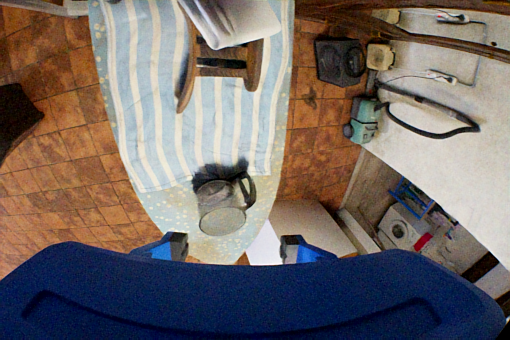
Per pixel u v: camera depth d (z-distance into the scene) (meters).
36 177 1.041
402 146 1.312
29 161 0.962
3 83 0.636
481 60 0.550
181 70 0.308
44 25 0.609
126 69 0.277
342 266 0.072
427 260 0.060
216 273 0.070
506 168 0.509
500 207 0.539
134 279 0.058
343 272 0.068
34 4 0.342
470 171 0.755
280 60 0.345
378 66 1.212
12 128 0.589
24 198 1.071
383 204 2.845
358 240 1.944
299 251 0.110
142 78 0.295
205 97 0.347
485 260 1.045
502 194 0.532
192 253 0.594
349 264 0.073
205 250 0.601
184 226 0.513
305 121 1.483
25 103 0.732
